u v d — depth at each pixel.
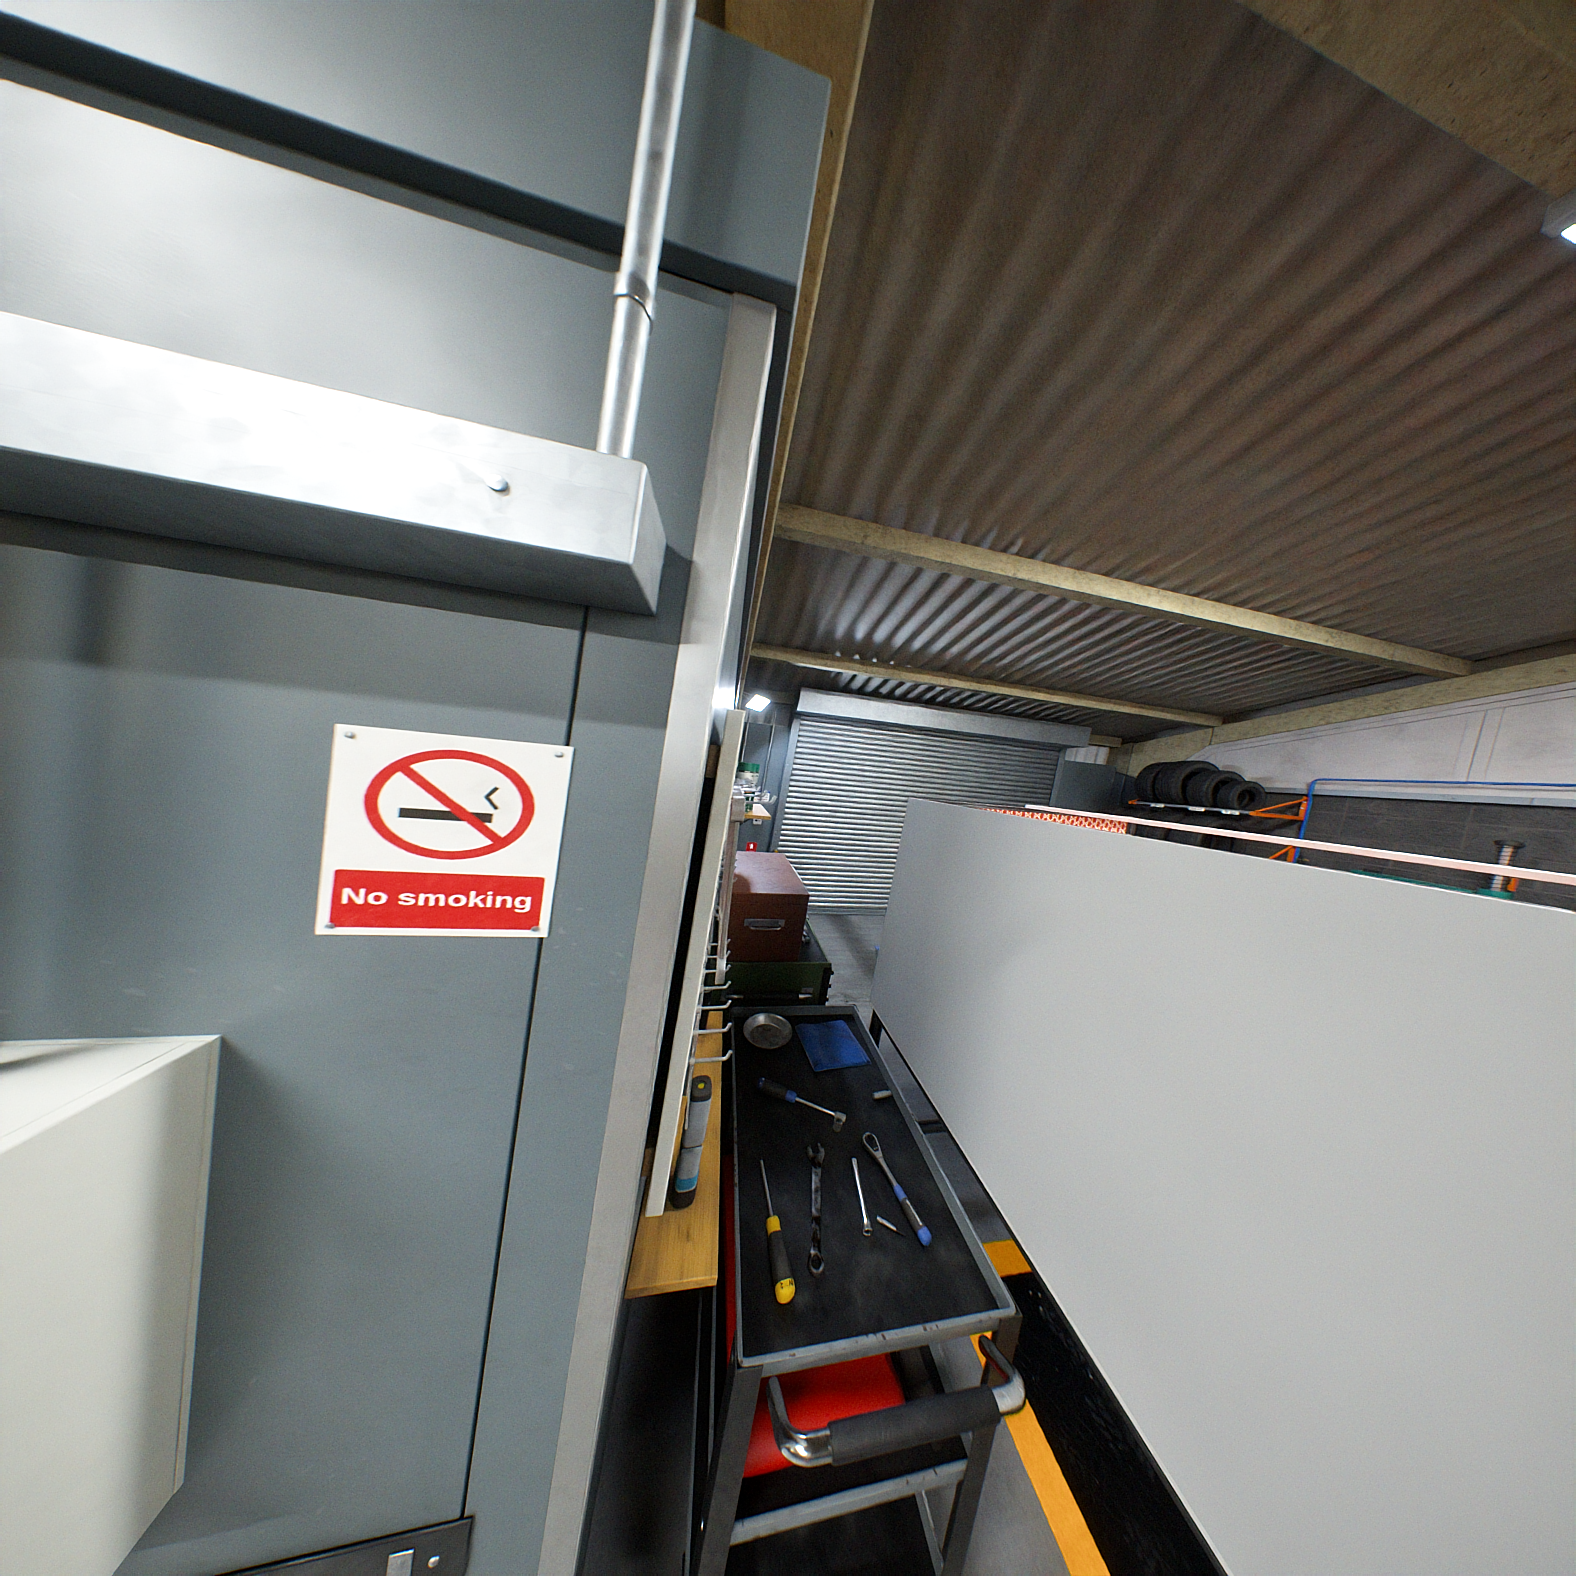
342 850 0.256
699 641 0.284
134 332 0.216
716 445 0.273
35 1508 0.207
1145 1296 0.478
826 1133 0.833
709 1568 0.496
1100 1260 0.531
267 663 0.241
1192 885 0.497
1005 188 0.788
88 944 0.238
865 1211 0.682
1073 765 4.216
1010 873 0.794
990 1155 0.733
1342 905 0.379
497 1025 0.286
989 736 3.778
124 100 0.207
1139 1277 0.486
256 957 0.254
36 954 0.234
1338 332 0.958
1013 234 0.839
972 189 0.781
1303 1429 0.354
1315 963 0.390
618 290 0.214
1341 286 0.894
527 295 0.247
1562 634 2.073
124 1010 0.244
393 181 0.230
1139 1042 0.526
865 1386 0.618
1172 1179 0.470
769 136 0.249
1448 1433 0.292
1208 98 0.681
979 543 1.721
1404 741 2.513
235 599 0.235
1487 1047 0.301
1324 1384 0.347
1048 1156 0.624
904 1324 0.551
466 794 0.266
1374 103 0.677
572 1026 0.295
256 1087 0.261
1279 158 0.729
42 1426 0.204
